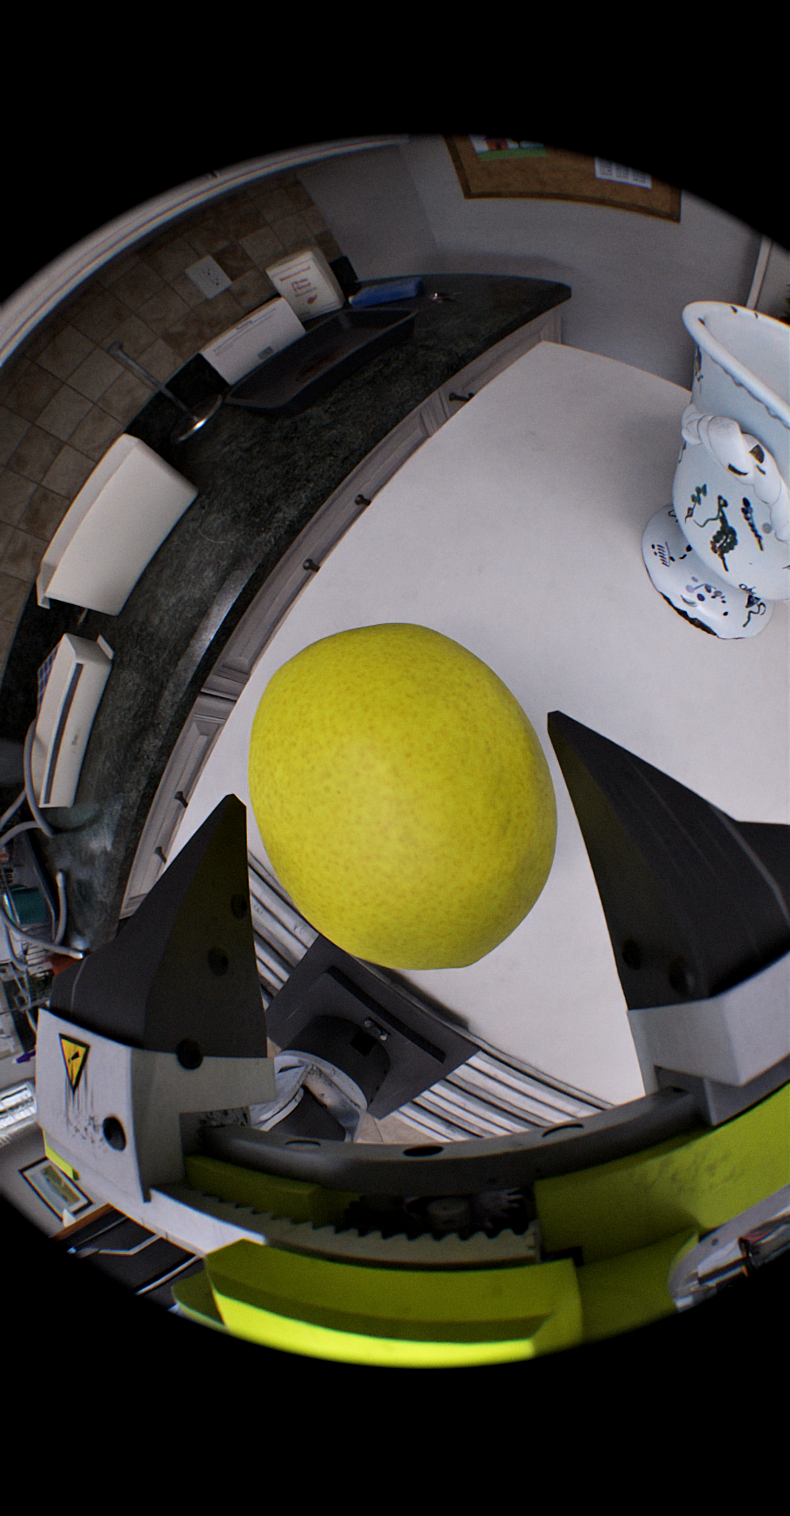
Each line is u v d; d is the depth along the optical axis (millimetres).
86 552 325
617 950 56
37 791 409
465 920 64
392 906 62
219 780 390
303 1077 193
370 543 359
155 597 420
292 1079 190
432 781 62
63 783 425
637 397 286
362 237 298
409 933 65
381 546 355
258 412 412
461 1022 305
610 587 295
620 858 50
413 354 345
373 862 61
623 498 293
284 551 401
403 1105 276
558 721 73
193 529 411
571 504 307
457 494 338
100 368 248
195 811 399
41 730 416
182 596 400
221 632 399
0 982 602
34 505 346
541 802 73
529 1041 286
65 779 427
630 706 287
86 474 411
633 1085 250
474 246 381
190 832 400
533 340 429
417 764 62
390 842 61
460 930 65
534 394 322
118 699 427
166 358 346
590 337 613
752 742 254
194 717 496
